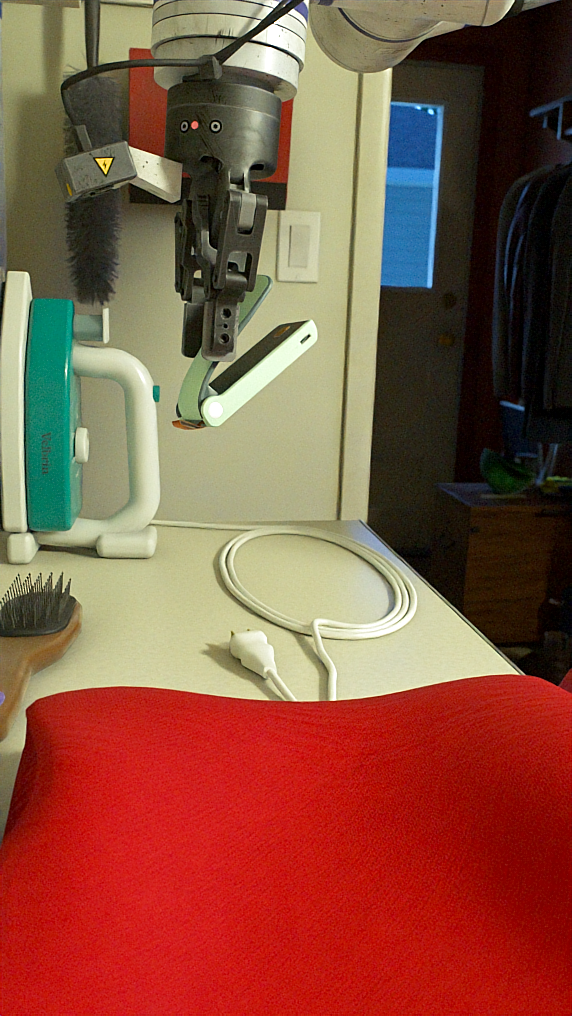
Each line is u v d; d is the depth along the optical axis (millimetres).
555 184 2562
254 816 403
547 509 2956
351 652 686
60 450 842
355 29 696
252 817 402
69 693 450
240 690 615
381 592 824
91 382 1545
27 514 859
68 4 889
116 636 699
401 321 3966
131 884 327
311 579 853
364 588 833
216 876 362
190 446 1599
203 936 336
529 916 353
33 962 282
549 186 2567
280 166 1453
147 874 336
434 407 4080
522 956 342
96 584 817
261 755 441
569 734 416
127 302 1526
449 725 462
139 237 1506
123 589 806
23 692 572
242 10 563
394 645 702
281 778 433
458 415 4104
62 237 1484
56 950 288
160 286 1529
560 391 2557
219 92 581
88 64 1363
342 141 1528
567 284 2488
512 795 396
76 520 902
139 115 1389
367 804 427
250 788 417
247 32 554
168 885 341
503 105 3830
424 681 639
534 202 2682
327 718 482
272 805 415
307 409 1621
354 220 1557
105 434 1569
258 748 444
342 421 1637
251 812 404
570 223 2451
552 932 345
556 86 3591
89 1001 276
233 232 573
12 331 828
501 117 3840
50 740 381
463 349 4040
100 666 644
